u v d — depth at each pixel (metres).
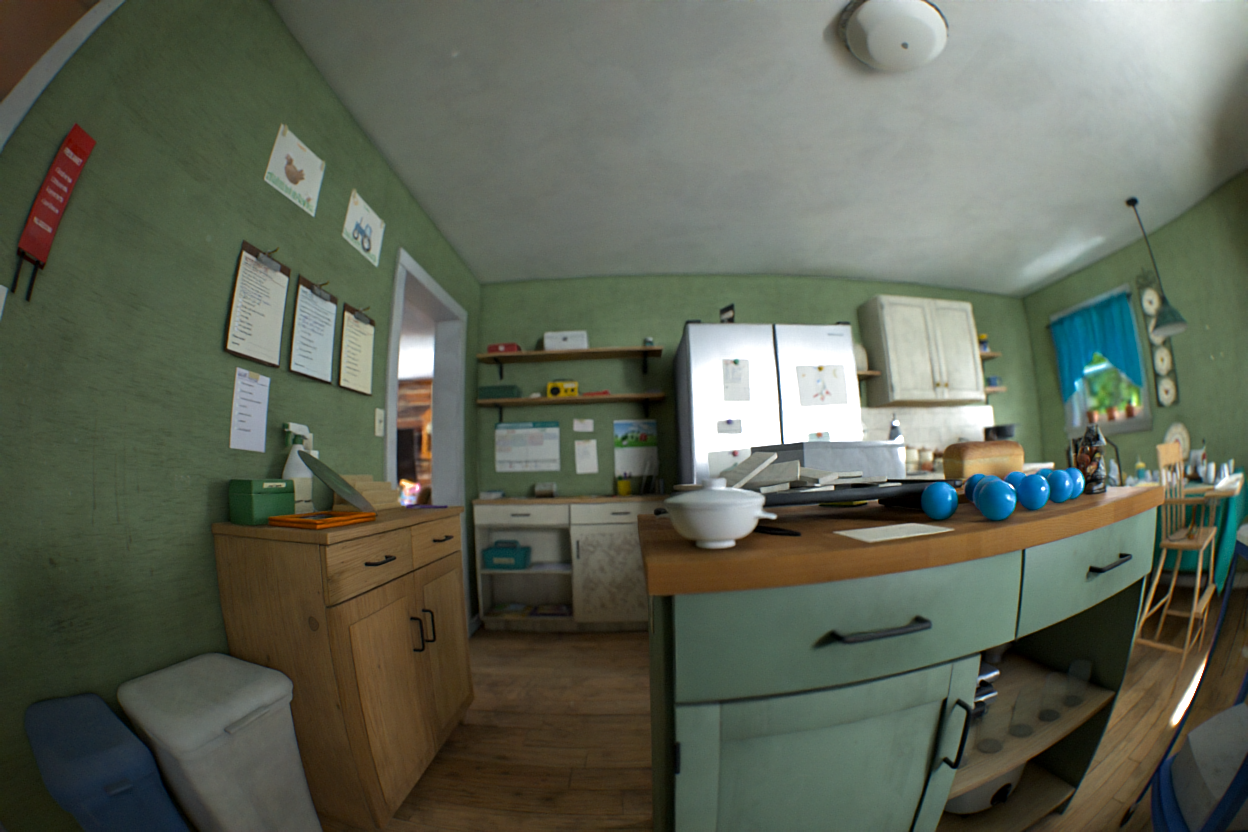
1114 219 1.538
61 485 0.348
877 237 2.459
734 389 2.216
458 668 1.469
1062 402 2.739
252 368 1.004
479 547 2.742
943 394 2.704
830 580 0.509
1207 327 0.954
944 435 3.005
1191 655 0.491
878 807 0.492
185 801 0.328
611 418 3.032
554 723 1.597
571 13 1.035
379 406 1.739
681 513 0.575
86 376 0.436
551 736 1.498
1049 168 1.403
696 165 1.881
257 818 0.440
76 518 0.388
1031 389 3.042
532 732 1.521
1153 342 1.624
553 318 3.093
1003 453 0.931
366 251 1.581
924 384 2.719
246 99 0.753
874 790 0.496
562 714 1.673
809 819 0.494
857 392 2.214
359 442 1.579
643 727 1.564
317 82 1.052
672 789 0.513
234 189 0.829
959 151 1.523
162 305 0.657
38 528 0.235
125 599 0.500
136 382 0.597
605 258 2.849
